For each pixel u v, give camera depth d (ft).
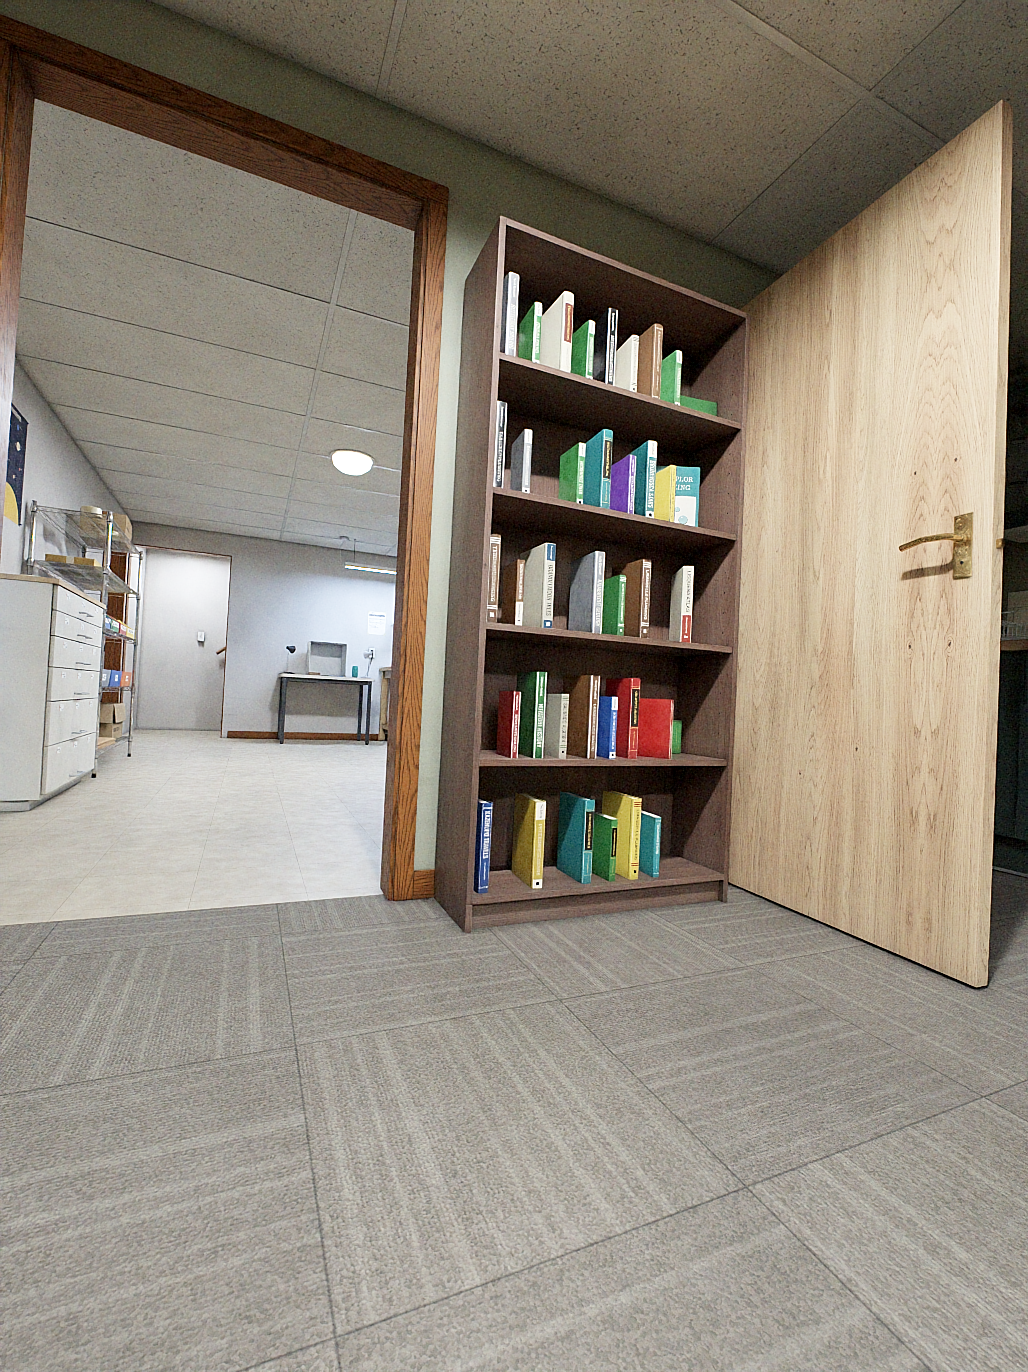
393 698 5.947
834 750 5.584
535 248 5.409
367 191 5.722
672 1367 1.775
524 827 5.599
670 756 5.983
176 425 13.137
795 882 5.916
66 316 9.315
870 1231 2.281
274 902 5.521
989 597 4.421
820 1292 2.029
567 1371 1.752
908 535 5.023
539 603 5.473
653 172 6.315
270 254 7.791
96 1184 2.325
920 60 5.072
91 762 11.374
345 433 13.166
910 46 4.969
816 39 4.959
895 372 5.199
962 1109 3.026
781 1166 2.596
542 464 6.251
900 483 5.111
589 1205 2.349
